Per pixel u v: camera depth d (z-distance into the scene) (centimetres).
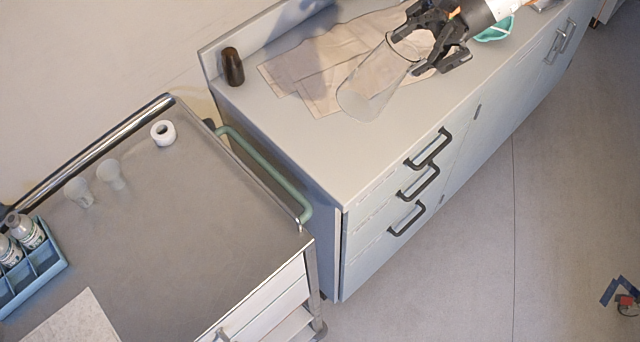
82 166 94.6
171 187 88.7
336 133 96.9
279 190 119.5
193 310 76.0
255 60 108.6
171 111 98.7
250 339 96.6
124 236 83.3
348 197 89.0
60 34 71.3
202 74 104.7
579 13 147.3
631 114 212.3
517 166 197.1
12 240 81.0
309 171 92.2
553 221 182.6
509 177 194.3
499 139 177.5
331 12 117.2
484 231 181.5
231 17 99.4
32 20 65.4
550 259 173.9
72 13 70.5
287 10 108.2
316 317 128.3
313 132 97.1
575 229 180.2
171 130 92.8
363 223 109.5
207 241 82.6
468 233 181.3
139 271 79.7
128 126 92.0
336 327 163.5
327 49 109.1
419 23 72.6
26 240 77.1
